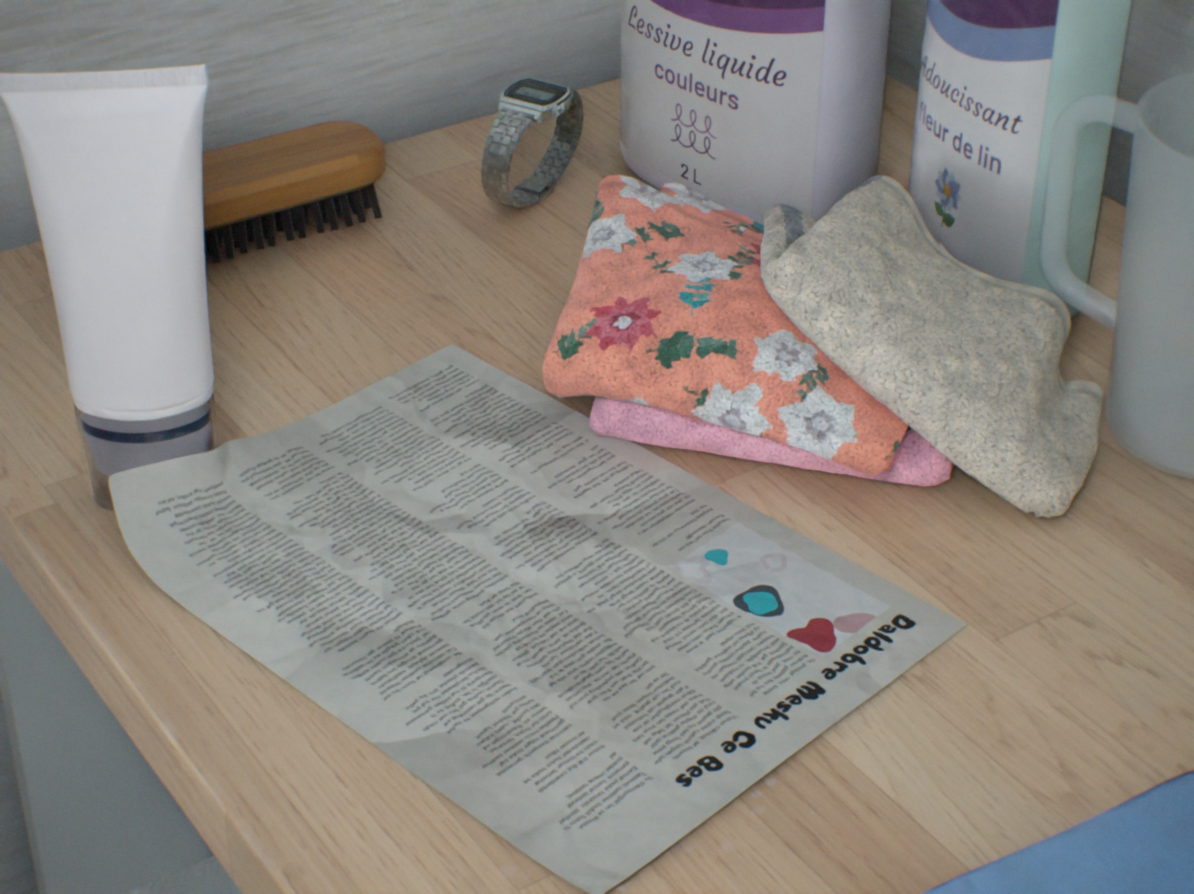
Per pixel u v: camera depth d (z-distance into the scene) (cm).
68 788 127.7
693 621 86.0
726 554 89.6
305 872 74.8
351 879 74.5
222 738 80.3
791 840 76.1
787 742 80.0
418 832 76.4
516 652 84.4
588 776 78.6
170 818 133.5
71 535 90.6
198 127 83.6
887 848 75.8
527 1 124.1
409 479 93.9
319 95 119.3
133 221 84.5
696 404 92.4
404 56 121.2
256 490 93.1
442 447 95.9
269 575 88.3
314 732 80.6
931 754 79.8
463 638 85.0
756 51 106.4
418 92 122.9
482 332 104.0
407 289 107.3
